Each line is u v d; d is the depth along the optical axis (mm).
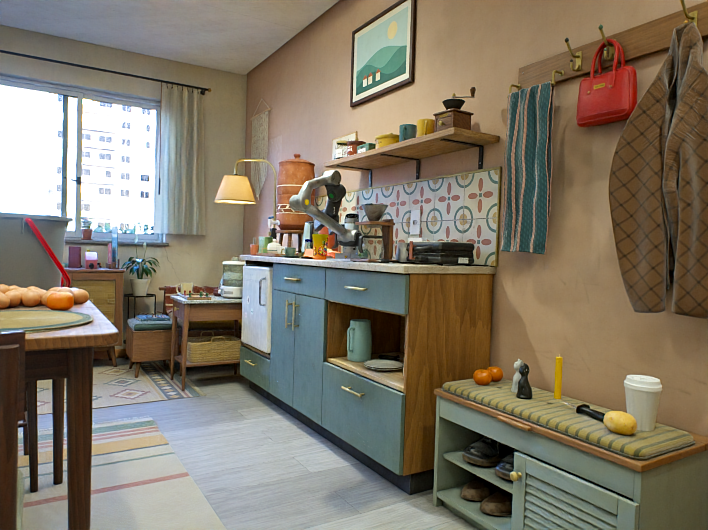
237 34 3817
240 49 4103
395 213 2763
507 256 2119
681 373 1547
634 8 1681
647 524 1294
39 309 1364
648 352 1630
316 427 2664
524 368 1705
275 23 3611
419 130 2291
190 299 3346
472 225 2276
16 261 1622
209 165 4617
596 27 1794
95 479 2049
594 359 1786
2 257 1591
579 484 1395
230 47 4068
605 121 1701
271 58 4268
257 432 2640
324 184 2294
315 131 3584
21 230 1626
